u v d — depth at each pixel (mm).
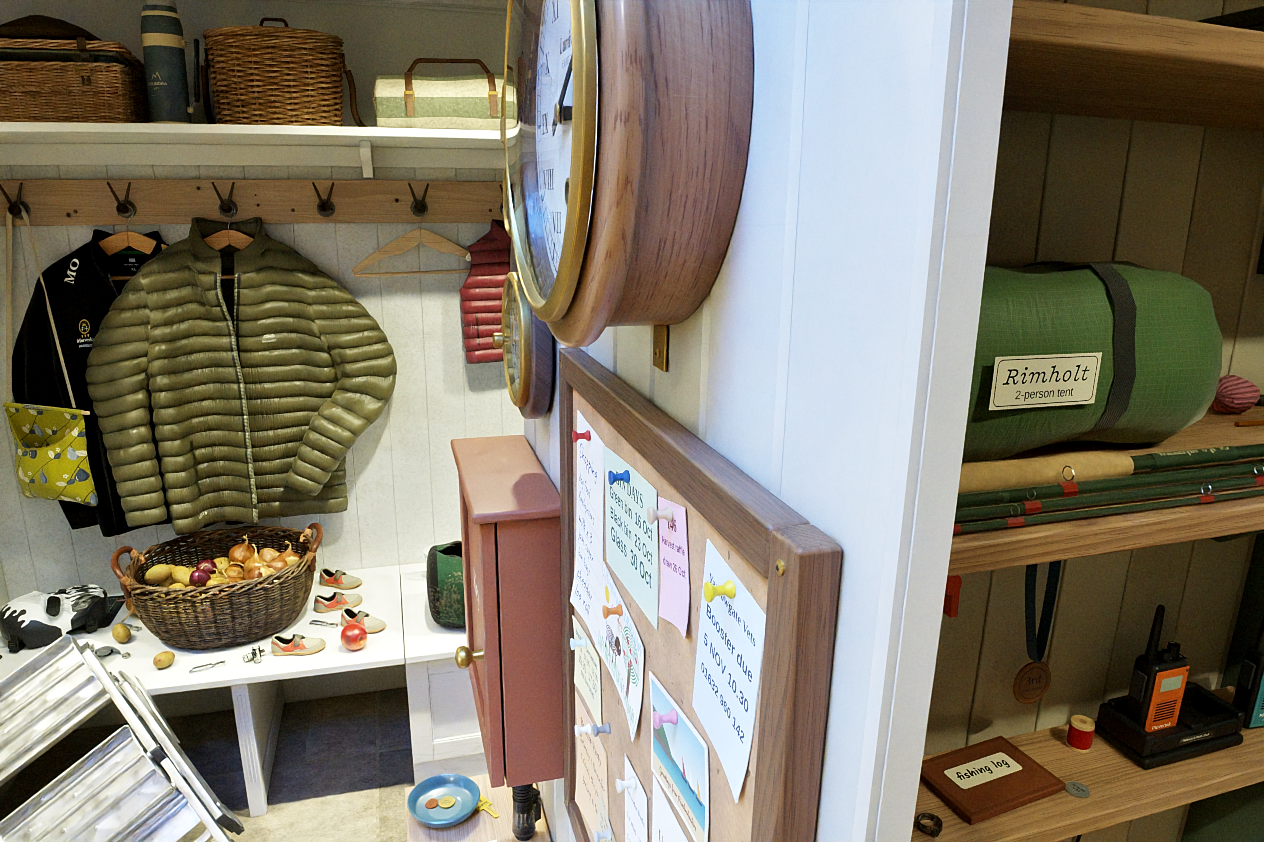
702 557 446
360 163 2546
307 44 2145
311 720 2830
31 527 2555
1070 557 533
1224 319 880
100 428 2398
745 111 382
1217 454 638
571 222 396
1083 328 625
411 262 2685
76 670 2111
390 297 2694
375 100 2147
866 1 289
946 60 255
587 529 716
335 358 2610
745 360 410
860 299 306
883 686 313
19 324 2404
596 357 708
